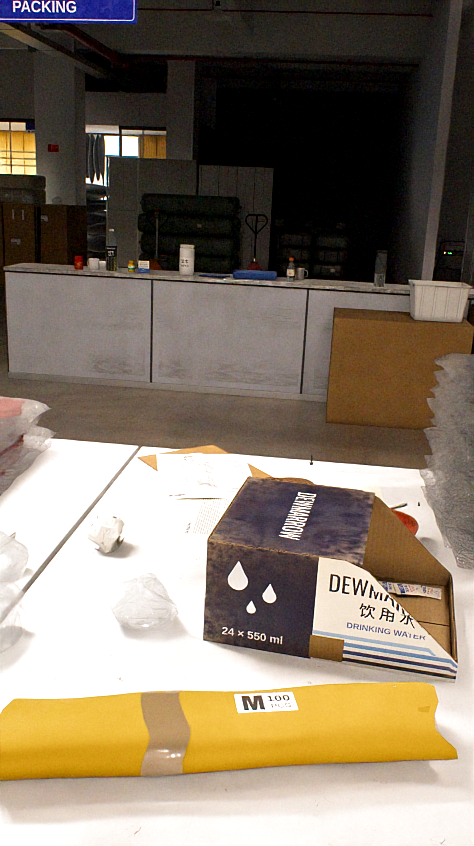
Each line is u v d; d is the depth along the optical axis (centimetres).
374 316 530.4
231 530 109.8
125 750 81.3
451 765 87.9
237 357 592.7
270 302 577.3
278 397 597.1
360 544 107.1
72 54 1234.1
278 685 101.3
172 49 1298.2
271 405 576.5
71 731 82.2
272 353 588.3
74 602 119.2
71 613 116.1
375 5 1239.3
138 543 140.2
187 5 1275.3
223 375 598.2
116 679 100.9
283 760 83.5
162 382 606.3
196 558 135.5
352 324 516.4
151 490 165.2
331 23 1255.4
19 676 100.5
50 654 105.6
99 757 80.9
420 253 1095.8
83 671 102.2
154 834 76.5
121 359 605.2
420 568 128.2
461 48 1210.1
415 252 1166.6
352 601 103.4
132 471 175.8
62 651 106.4
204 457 185.4
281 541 107.0
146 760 81.2
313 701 89.2
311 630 106.1
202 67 1607.2
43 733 81.6
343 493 125.4
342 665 106.3
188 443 480.9
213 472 175.9
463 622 118.6
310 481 165.0
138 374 606.9
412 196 1284.6
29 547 136.6
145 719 84.9
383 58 1279.2
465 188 1269.5
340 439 503.0
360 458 468.0
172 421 525.1
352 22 1250.9
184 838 76.2
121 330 598.4
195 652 107.7
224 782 83.9
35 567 129.5
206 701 88.9
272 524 112.4
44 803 79.7
